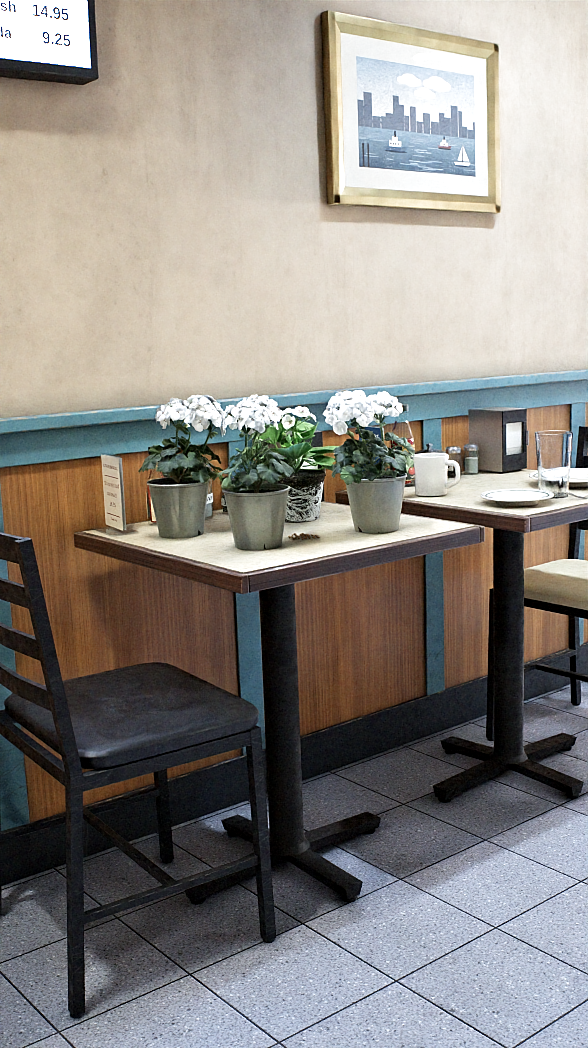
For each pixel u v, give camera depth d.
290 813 2.363
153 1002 1.927
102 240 2.363
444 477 2.636
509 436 2.991
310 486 2.334
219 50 2.489
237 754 2.734
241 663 2.701
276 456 2.078
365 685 2.982
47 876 2.399
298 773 2.362
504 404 3.193
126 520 2.465
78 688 2.180
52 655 1.788
